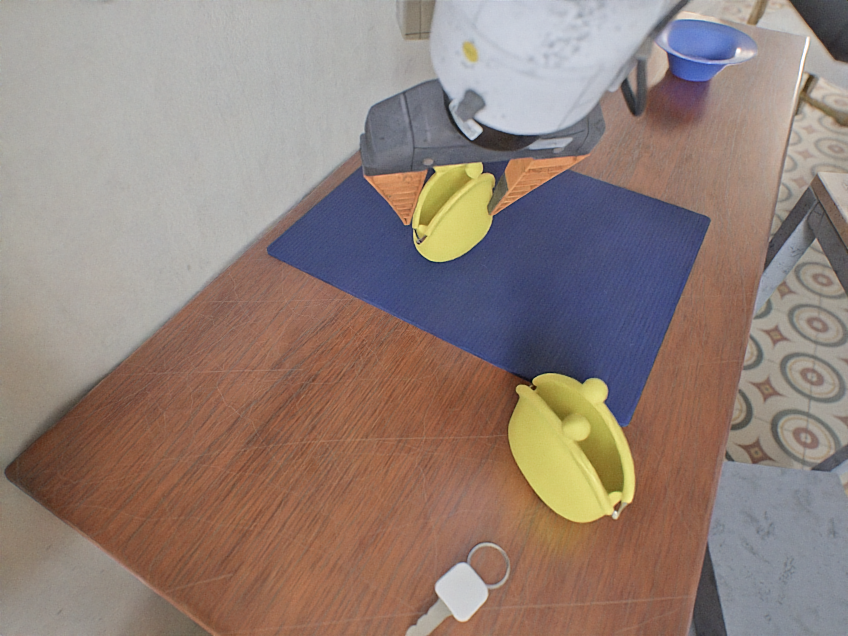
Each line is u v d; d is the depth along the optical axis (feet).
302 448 1.189
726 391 1.290
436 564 1.036
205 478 1.143
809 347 4.743
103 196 1.164
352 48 1.743
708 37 2.322
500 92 0.720
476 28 0.652
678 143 1.970
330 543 1.060
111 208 1.192
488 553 1.050
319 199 1.748
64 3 0.952
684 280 1.507
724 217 1.703
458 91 0.772
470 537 1.069
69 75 1.006
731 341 1.387
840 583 2.548
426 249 1.480
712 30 2.317
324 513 1.098
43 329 1.160
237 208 1.554
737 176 1.843
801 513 2.759
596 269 1.532
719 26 2.324
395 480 1.143
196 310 1.442
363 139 1.052
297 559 1.041
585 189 1.769
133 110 1.148
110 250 1.232
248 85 1.409
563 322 1.407
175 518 1.089
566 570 1.031
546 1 0.578
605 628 0.969
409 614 0.981
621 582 1.018
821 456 4.082
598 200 1.733
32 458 1.170
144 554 1.045
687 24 2.344
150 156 1.229
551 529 1.080
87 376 1.312
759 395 4.424
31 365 1.168
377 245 1.590
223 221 1.524
